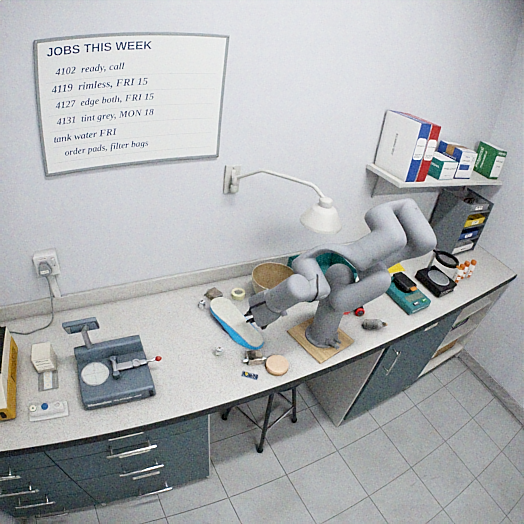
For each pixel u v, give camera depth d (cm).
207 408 94.3
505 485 139.8
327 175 140.1
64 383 91.7
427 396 199.8
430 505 135.7
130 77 84.3
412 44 117.3
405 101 134.3
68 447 81.5
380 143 139.5
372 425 180.9
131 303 126.6
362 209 162.1
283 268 139.9
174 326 120.2
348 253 90.5
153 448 101.0
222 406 96.9
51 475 87.2
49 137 82.8
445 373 217.1
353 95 121.8
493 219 192.5
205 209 124.0
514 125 162.6
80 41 71.4
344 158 138.7
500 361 196.9
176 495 135.8
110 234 111.8
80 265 112.6
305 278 92.8
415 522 128.2
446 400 196.8
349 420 183.5
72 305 117.7
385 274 94.2
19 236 95.0
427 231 89.3
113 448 91.2
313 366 112.4
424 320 137.1
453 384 208.5
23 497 89.5
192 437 106.8
